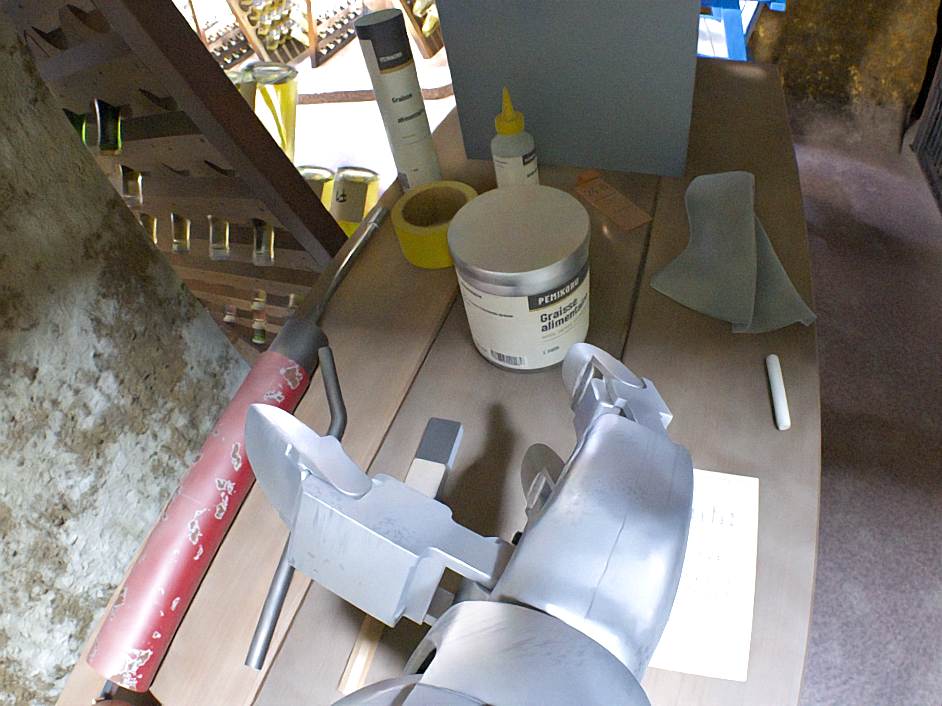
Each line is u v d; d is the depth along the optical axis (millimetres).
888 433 1223
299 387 458
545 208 402
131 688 294
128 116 595
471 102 632
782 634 289
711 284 477
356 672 309
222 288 1158
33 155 283
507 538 369
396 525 121
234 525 407
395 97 529
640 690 80
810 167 2006
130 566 393
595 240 556
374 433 445
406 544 116
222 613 359
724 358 433
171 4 423
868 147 2050
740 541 334
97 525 381
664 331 463
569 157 645
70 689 322
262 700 314
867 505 1120
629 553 105
